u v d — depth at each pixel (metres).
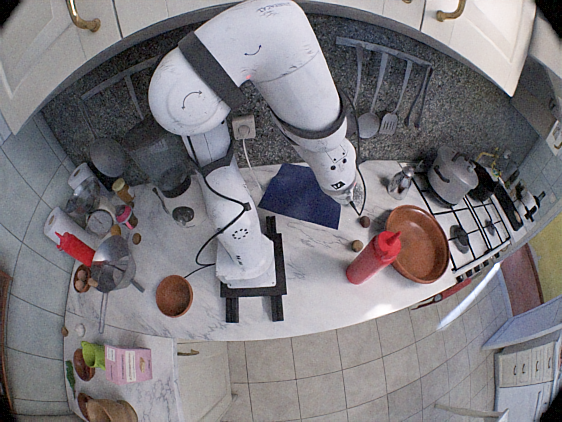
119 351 0.266
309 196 0.664
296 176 0.733
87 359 0.265
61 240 0.346
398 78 0.467
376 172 0.750
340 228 0.605
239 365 1.042
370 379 0.926
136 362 0.305
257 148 0.700
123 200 0.659
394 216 0.572
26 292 0.207
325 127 0.194
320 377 0.981
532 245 1.067
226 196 0.266
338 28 0.351
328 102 0.172
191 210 0.539
